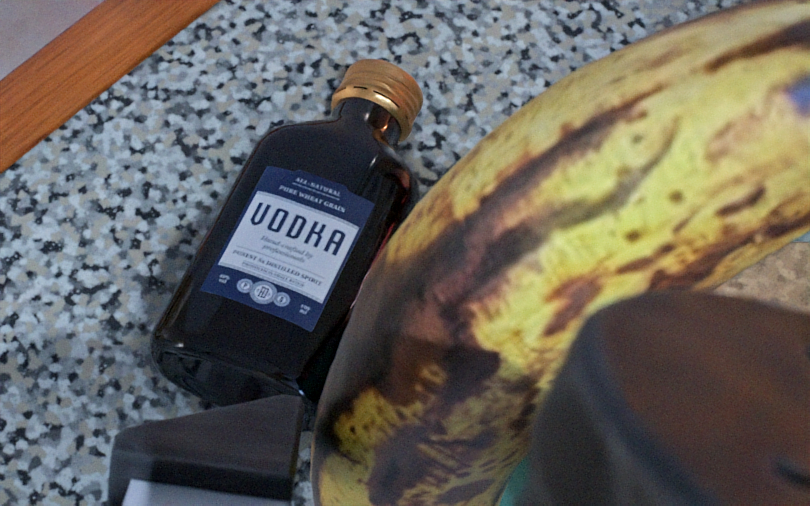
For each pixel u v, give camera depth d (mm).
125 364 589
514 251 224
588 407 91
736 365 103
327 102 635
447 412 244
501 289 227
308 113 634
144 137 633
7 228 618
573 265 220
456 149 622
